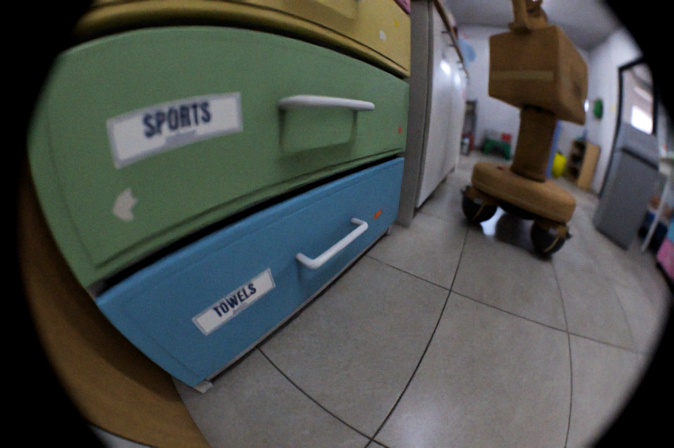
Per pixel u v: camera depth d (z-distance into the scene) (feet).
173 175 0.436
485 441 0.457
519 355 0.884
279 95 0.643
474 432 0.531
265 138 0.667
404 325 1.275
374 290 1.585
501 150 10.298
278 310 0.998
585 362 0.557
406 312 1.377
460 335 1.147
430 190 2.659
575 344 0.742
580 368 0.546
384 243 2.178
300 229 0.977
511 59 1.380
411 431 0.625
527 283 1.484
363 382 0.917
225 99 0.488
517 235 2.282
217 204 0.589
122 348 0.404
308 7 0.538
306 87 0.725
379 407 0.773
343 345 1.145
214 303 0.654
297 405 0.767
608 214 1.951
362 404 0.793
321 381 0.916
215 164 0.543
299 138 0.798
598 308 0.901
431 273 1.745
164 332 0.464
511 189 1.841
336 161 1.047
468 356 0.990
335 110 0.912
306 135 0.823
